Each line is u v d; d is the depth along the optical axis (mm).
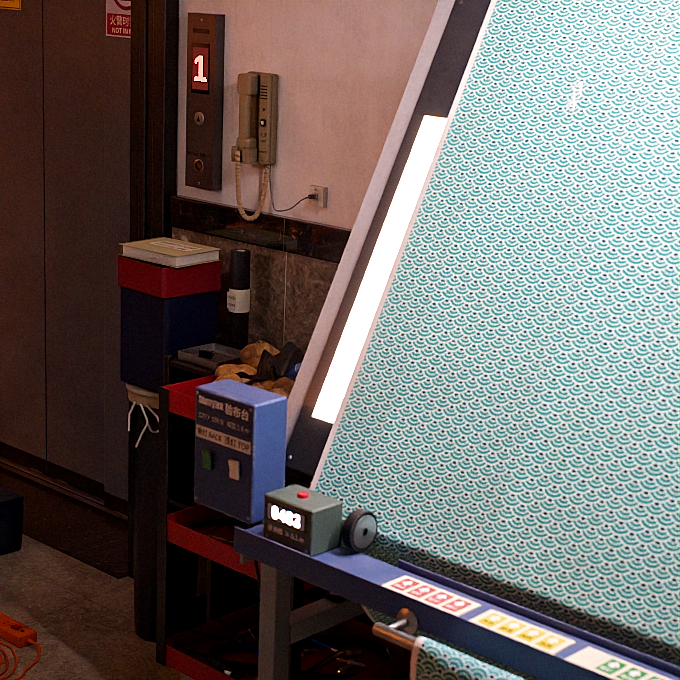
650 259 2161
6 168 4775
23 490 4753
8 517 4223
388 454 2330
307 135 3437
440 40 2543
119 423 4510
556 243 2268
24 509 4592
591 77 2327
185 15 3656
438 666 1988
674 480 2029
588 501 2096
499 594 2153
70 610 3911
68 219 4593
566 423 2155
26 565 4185
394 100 3243
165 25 3647
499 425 2225
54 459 4841
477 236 2362
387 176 2524
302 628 2585
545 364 2207
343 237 3368
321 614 2616
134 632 3800
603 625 2029
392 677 3305
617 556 2041
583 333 2187
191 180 3689
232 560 3113
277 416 2366
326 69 3365
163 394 3178
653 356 2106
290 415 2484
